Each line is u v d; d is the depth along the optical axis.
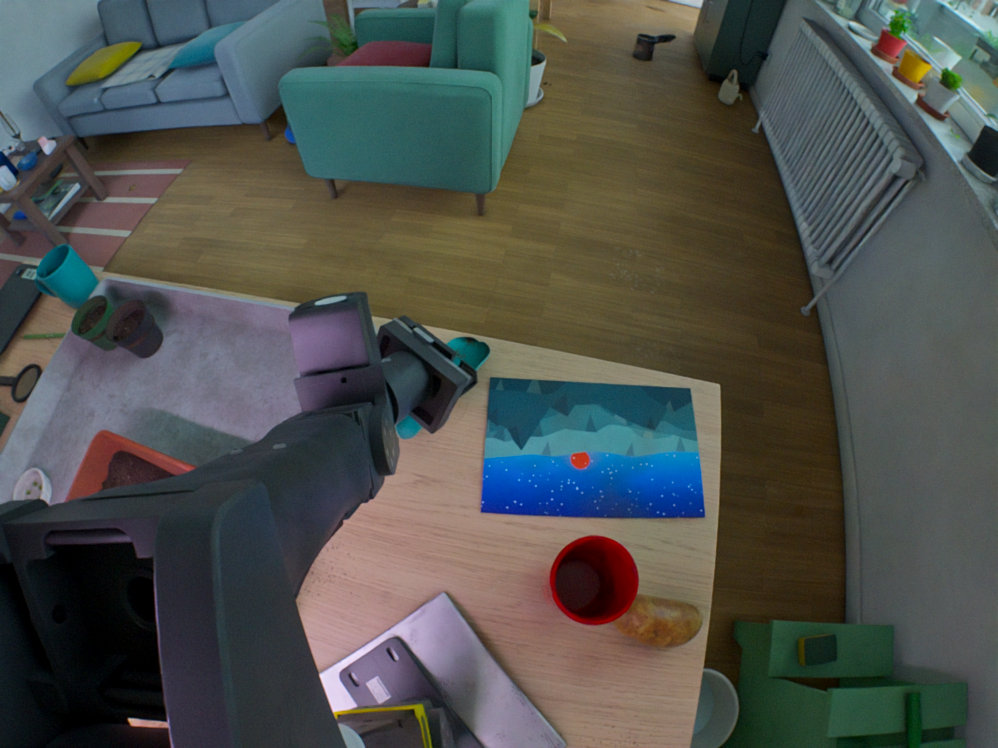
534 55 2.105
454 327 1.498
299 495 0.153
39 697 0.070
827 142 1.401
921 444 0.921
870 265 1.252
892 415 1.063
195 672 0.058
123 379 0.553
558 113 2.165
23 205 1.453
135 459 0.434
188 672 0.058
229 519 0.074
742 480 1.246
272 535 0.090
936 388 0.897
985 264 0.752
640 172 1.927
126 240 1.758
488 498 0.488
